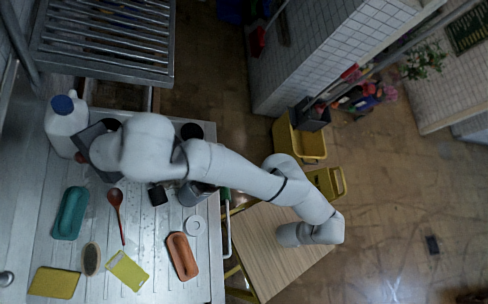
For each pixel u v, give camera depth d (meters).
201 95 2.092
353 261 2.230
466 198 3.421
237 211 1.906
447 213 3.105
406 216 2.740
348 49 1.578
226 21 2.481
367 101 2.546
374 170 2.747
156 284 0.790
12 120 0.632
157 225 0.846
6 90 0.606
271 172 0.564
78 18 0.796
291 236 1.030
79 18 0.797
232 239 1.035
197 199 0.779
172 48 0.914
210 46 2.300
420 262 2.607
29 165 0.742
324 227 0.876
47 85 0.974
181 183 0.929
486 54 2.803
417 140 3.331
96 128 0.514
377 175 2.742
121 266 0.761
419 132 3.419
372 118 3.038
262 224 1.114
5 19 0.543
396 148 3.060
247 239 1.062
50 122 0.613
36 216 0.711
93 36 0.801
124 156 0.368
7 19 0.540
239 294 1.161
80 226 0.717
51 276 0.655
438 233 2.897
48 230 0.717
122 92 1.756
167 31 0.929
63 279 0.664
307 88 1.958
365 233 2.397
